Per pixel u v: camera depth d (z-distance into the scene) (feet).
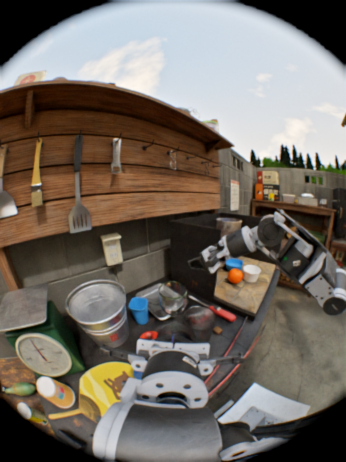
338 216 2.761
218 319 1.492
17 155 0.605
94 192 1.342
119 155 1.342
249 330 1.219
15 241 0.766
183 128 1.879
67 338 0.793
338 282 0.387
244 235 0.815
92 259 1.664
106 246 1.679
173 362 0.268
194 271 1.975
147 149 1.678
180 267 2.192
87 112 0.994
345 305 0.266
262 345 2.662
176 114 1.442
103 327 0.919
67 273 1.423
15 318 0.408
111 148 1.348
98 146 1.236
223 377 0.720
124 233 1.956
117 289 1.376
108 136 1.302
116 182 1.498
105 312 1.444
